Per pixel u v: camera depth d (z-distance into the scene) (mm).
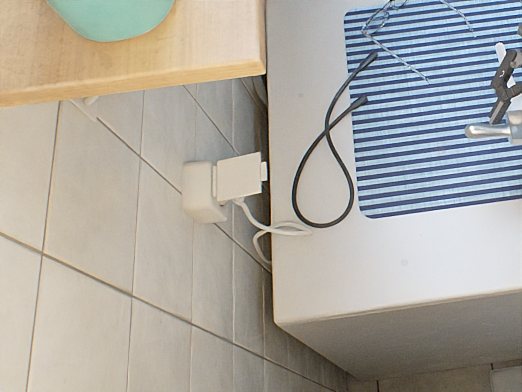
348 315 1016
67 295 551
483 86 1148
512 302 1094
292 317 1001
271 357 1113
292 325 1026
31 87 448
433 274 1022
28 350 492
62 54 457
